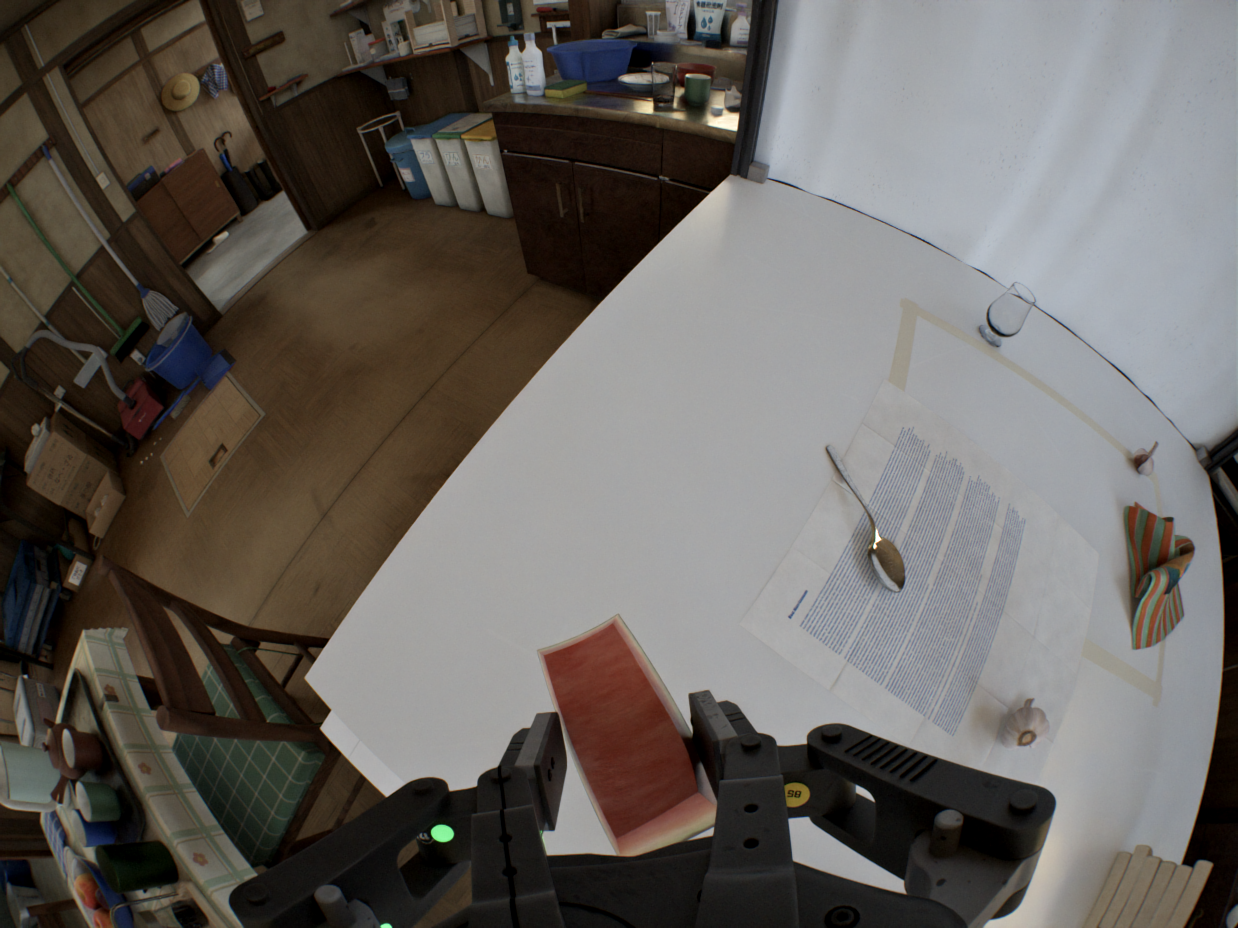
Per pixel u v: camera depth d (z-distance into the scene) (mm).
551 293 1746
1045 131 354
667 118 841
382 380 1551
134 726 322
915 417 477
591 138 1017
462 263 1909
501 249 1947
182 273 1561
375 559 1188
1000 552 379
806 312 574
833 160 684
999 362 527
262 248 2338
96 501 1226
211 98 1872
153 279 1393
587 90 992
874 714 315
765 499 433
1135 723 214
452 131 1750
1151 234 299
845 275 621
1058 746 247
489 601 390
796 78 585
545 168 1185
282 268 2121
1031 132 376
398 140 1976
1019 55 285
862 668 339
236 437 1455
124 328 1328
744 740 80
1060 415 472
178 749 456
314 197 2139
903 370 517
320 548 1205
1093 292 486
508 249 1942
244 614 1078
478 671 356
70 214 705
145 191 1712
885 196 678
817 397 496
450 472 1334
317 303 1865
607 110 891
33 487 806
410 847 761
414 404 1480
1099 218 381
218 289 2141
